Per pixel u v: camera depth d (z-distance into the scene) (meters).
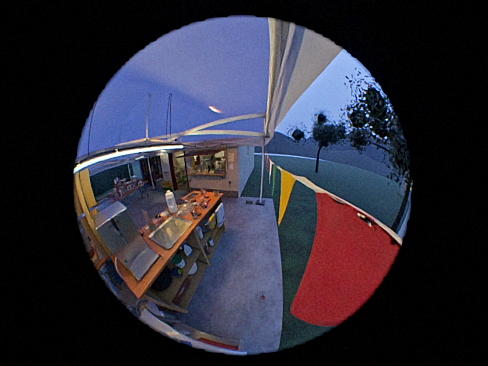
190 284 0.845
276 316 0.507
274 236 1.930
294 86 0.150
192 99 0.855
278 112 0.390
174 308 0.361
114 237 0.270
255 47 0.141
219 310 0.616
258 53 0.172
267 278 1.085
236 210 2.926
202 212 1.219
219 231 1.948
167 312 0.316
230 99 0.731
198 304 0.644
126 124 1.234
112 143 1.707
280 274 1.119
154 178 4.560
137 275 0.287
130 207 2.470
